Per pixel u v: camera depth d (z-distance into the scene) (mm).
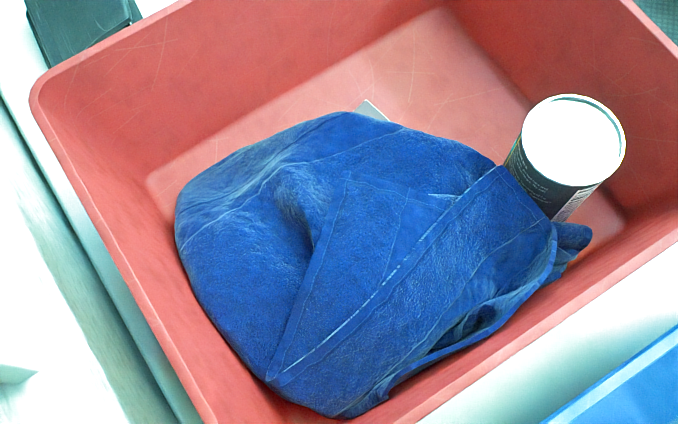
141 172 575
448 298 486
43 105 444
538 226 498
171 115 544
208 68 524
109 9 569
